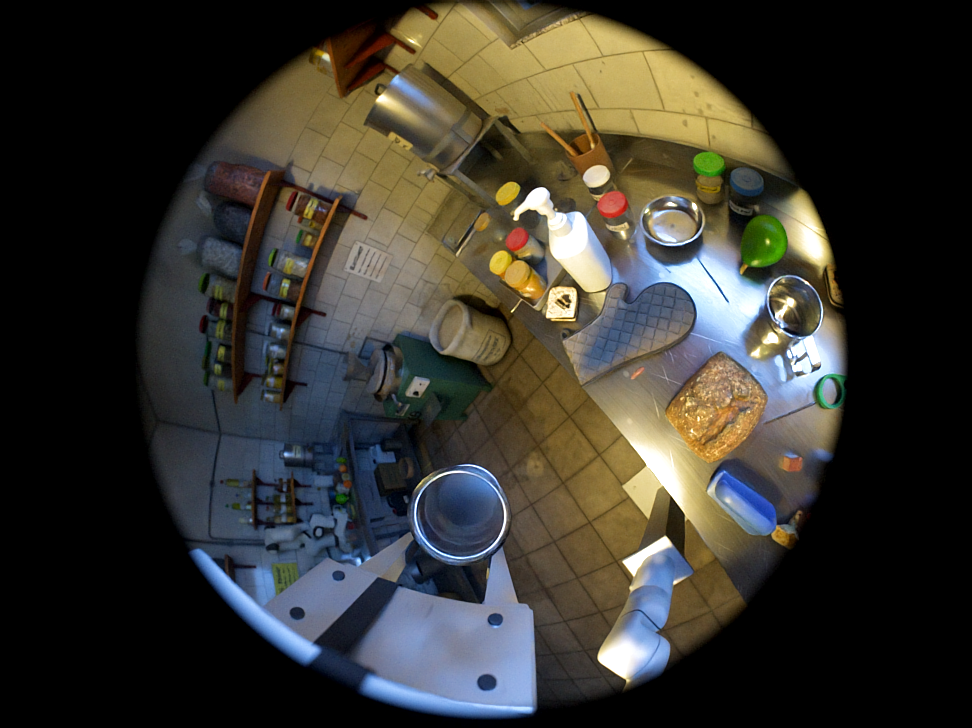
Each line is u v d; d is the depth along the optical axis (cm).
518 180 81.5
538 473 144.2
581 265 42.5
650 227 42.4
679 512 59.1
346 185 91.6
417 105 48.3
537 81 39.6
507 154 92.3
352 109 65.4
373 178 96.1
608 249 51.2
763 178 19.4
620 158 50.6
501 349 174.3
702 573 60.5
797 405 18.9
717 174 25.2
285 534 98.6
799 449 17.0
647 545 44.3
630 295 46.0
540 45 25.7
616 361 43.9
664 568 31.4
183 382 88.0
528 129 68.6
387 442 220.7
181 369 83.4
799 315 19.4
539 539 130.1
